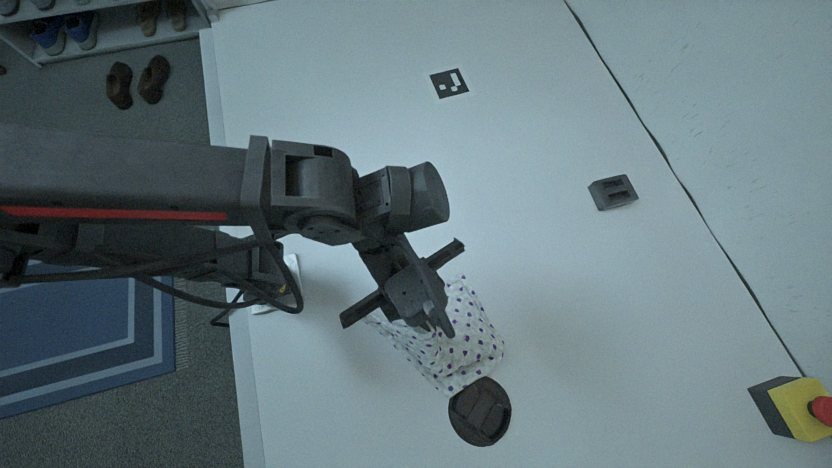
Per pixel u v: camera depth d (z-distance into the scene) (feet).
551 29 2.642
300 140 2.236
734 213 1.912
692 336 1.848
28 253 0.888
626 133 2.311
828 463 1.650
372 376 1.744
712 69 1.839
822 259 1.598
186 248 1.177
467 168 2.188
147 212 0.766
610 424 1.690
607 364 1.788
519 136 2.284
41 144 0.676
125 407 3.746
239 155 0.828
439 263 1.291
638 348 1.820
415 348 1.523
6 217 0.698
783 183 1.660
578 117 2.350
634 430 1.683
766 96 1.636
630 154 2.252
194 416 3.730
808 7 1.425
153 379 3.850
